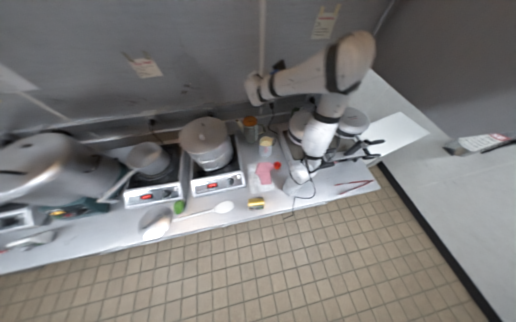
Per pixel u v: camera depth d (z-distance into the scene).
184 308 1.230
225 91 0.817
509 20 0.385
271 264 1.391
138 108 0.798
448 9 0.484
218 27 0.563
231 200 0.825
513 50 0.387
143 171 0.736
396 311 1.226
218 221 0.767
